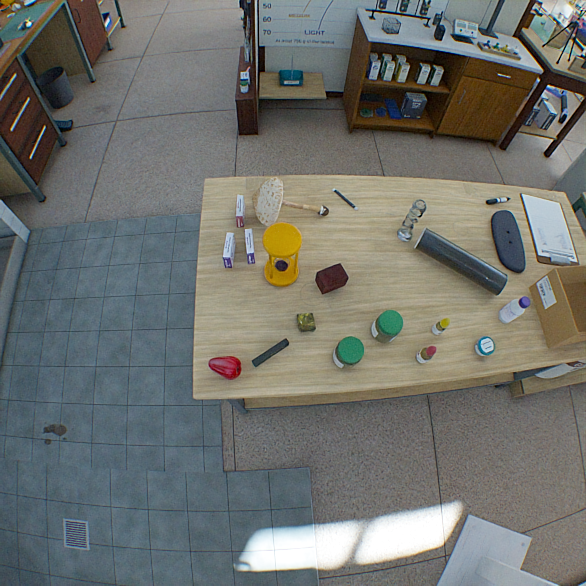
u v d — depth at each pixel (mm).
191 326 1847
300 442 1671
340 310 1024
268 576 1396
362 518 1543
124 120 2435
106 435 1580
